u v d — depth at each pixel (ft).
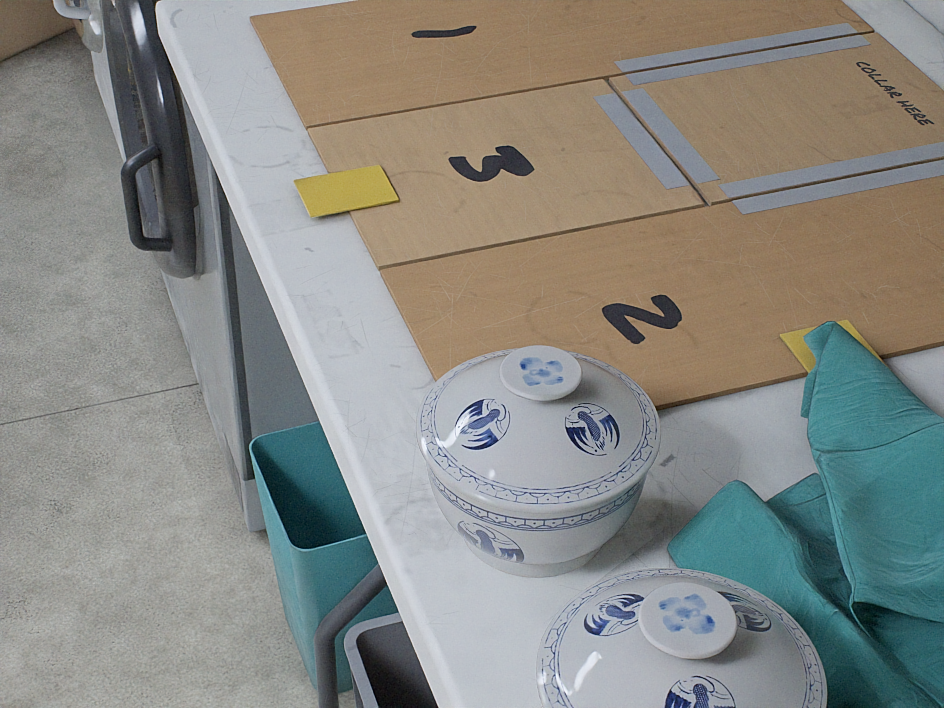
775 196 4.720
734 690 2.850
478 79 5.238
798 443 3.922
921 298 4.346
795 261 4.472
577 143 4.940
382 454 3.879
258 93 5.195
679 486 3.802
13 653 7.223
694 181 4.784
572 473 3.340
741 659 2.892
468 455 3.382
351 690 7.076
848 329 4.223
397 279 4.392
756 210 4.663
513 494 3.325
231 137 4.987
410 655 6.337
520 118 5.051
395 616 6.230
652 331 4.225
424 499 3.761
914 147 4.935
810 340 4.088
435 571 3.585
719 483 3.811
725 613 2.895
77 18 8.836
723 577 3.161
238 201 4.749
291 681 7.112
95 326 9.048
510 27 5.514
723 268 4.444
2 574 7.591
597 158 4.875
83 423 8.417
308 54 5.356
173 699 7.030
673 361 4.130
